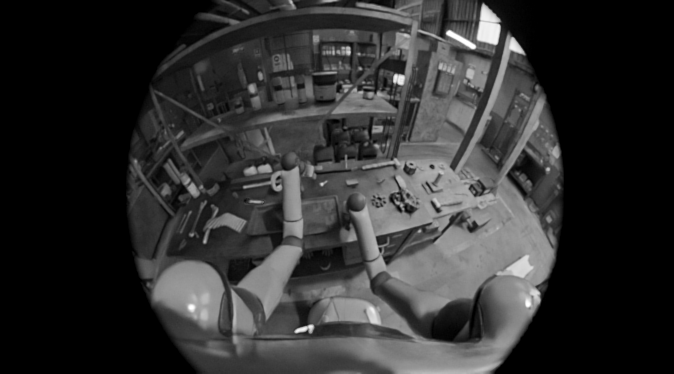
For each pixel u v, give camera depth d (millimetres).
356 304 956
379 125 2949
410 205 762
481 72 2750
